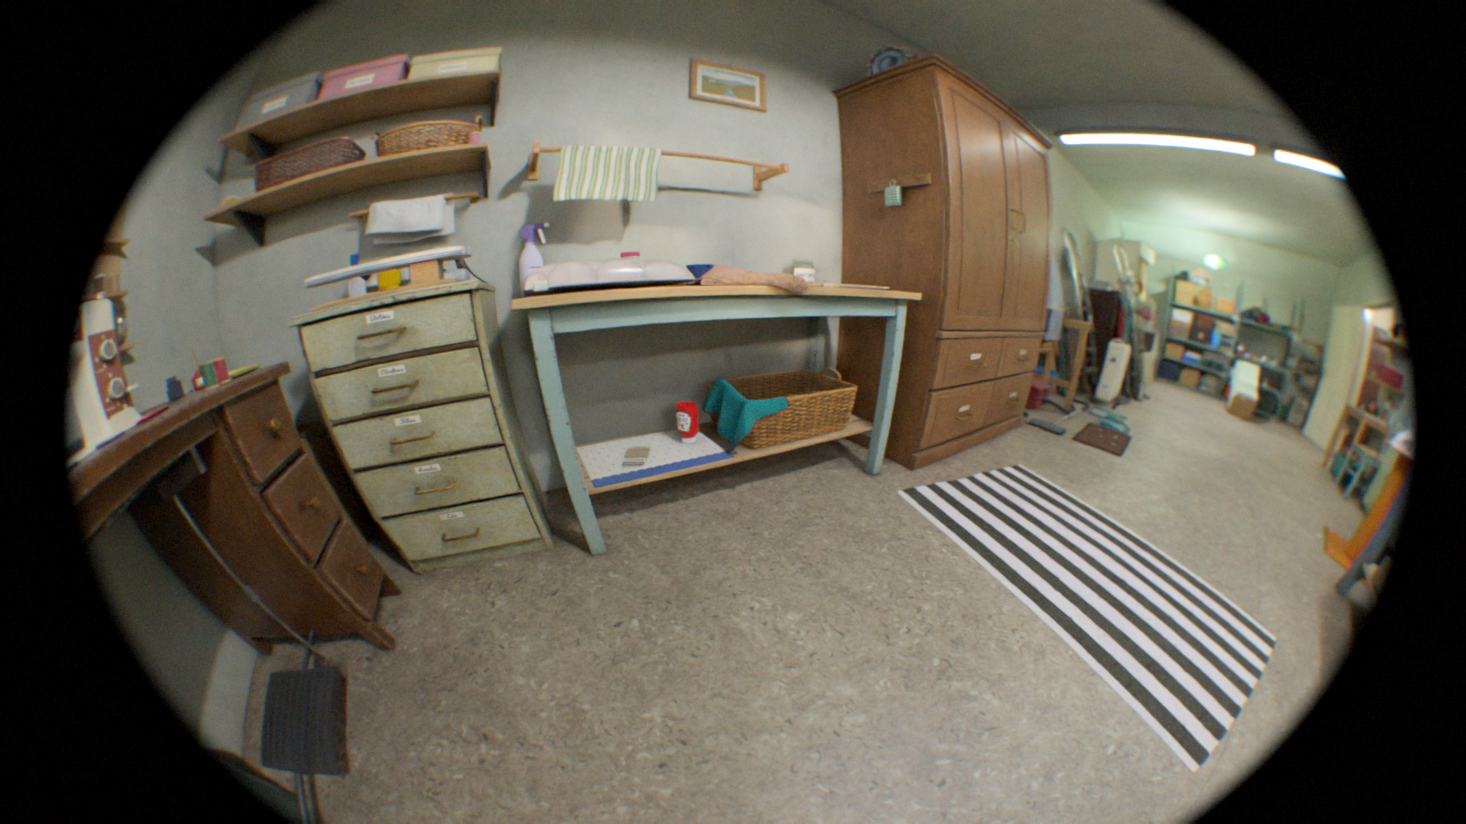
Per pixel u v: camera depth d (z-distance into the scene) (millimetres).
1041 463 1438
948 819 225
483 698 474
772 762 405
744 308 885
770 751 430
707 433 1304
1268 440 1432
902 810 268
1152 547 783
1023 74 1003
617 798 310
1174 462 1317
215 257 353
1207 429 1751
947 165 890
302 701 215
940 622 708
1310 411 1417
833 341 1623
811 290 902
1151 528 877
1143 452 1467
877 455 1367
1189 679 295
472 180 749
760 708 529
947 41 897
